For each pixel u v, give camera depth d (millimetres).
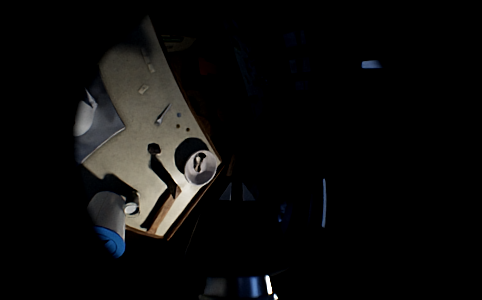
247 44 831
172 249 809
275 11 466
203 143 569
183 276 762
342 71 733
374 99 331
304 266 753
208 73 741
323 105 1363
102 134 126
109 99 124
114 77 116
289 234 1831
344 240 427
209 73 750
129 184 224
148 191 295
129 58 131
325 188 1426
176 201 419
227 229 52
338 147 1288
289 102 1585
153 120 306
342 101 1054
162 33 300
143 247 467
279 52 1134
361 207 347
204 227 64
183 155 459
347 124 956
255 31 957
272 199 2985
